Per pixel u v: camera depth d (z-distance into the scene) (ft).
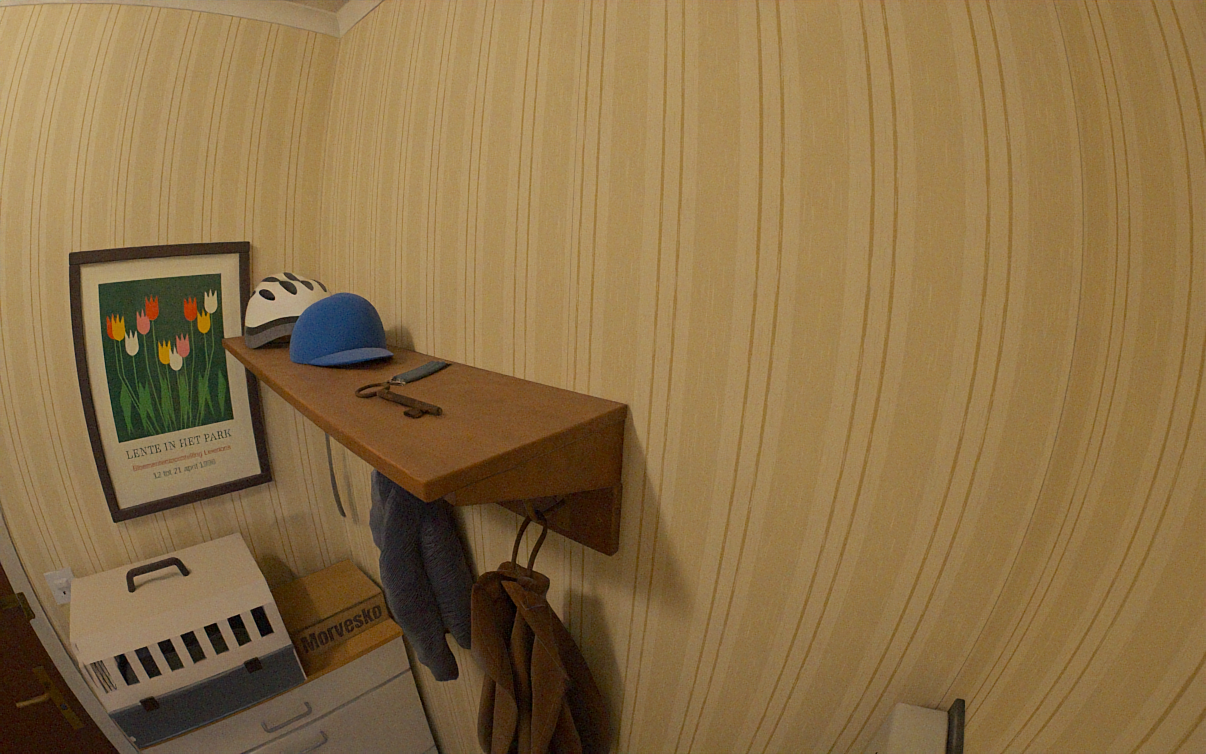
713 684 1.625
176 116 2.024
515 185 1.900
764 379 1.396
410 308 2.481
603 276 1.697
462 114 2.059
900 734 0.848
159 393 2.253
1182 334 0.342
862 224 1.159
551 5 1.667
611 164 1.613
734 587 1.531
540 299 1.891
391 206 2.511
